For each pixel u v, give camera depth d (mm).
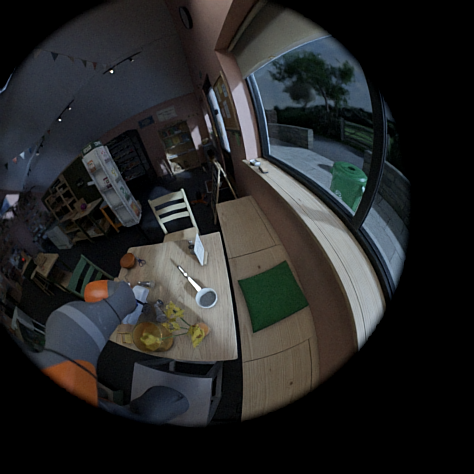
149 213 2751
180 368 479
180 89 2842
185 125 3690
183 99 3177
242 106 919
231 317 372
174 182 3741
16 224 2503
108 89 1994
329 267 290
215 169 1627
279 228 845
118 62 1283
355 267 154
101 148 1069
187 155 4296
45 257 1066
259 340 364
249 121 1001
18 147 1237
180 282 582
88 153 966
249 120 995
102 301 210
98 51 747
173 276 622
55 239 2444
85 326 114
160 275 647
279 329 365
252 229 1041
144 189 4154
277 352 248
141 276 669
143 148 3982
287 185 698
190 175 3794
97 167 1063
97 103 2266
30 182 3246
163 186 3772
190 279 545
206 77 1315
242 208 1299
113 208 1339
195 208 2361
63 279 1271
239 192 2082
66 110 1754
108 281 313
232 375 331
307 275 464
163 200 1222
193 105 3298
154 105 3252
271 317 415
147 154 4223
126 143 3786
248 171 1306
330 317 168
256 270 745
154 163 4473
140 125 3641
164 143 4044
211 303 439
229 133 1445
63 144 2955
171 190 3345
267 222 1035
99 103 2306
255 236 973
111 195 1253
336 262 234
